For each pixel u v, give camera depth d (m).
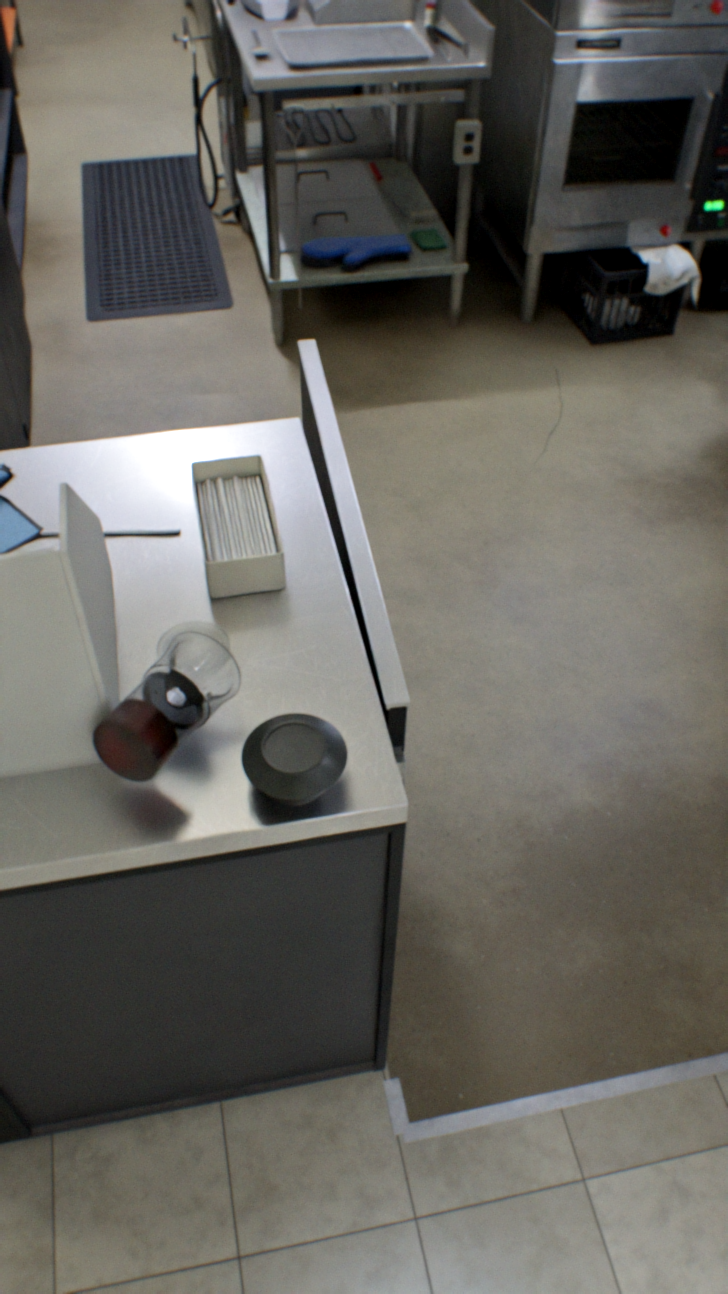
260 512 1.487
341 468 1.673
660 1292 1.632
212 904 1.290
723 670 2.565
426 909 2.104
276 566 1.392
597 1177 1.753
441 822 2.249
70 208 4.343
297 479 1.598
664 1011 1.959
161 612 1.395
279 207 3.769
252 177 3.956
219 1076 1.721
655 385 3.448
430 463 3.134
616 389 3.428
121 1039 1.533
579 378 3.471
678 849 2.207
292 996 1.542
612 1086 1.859
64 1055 1.535
